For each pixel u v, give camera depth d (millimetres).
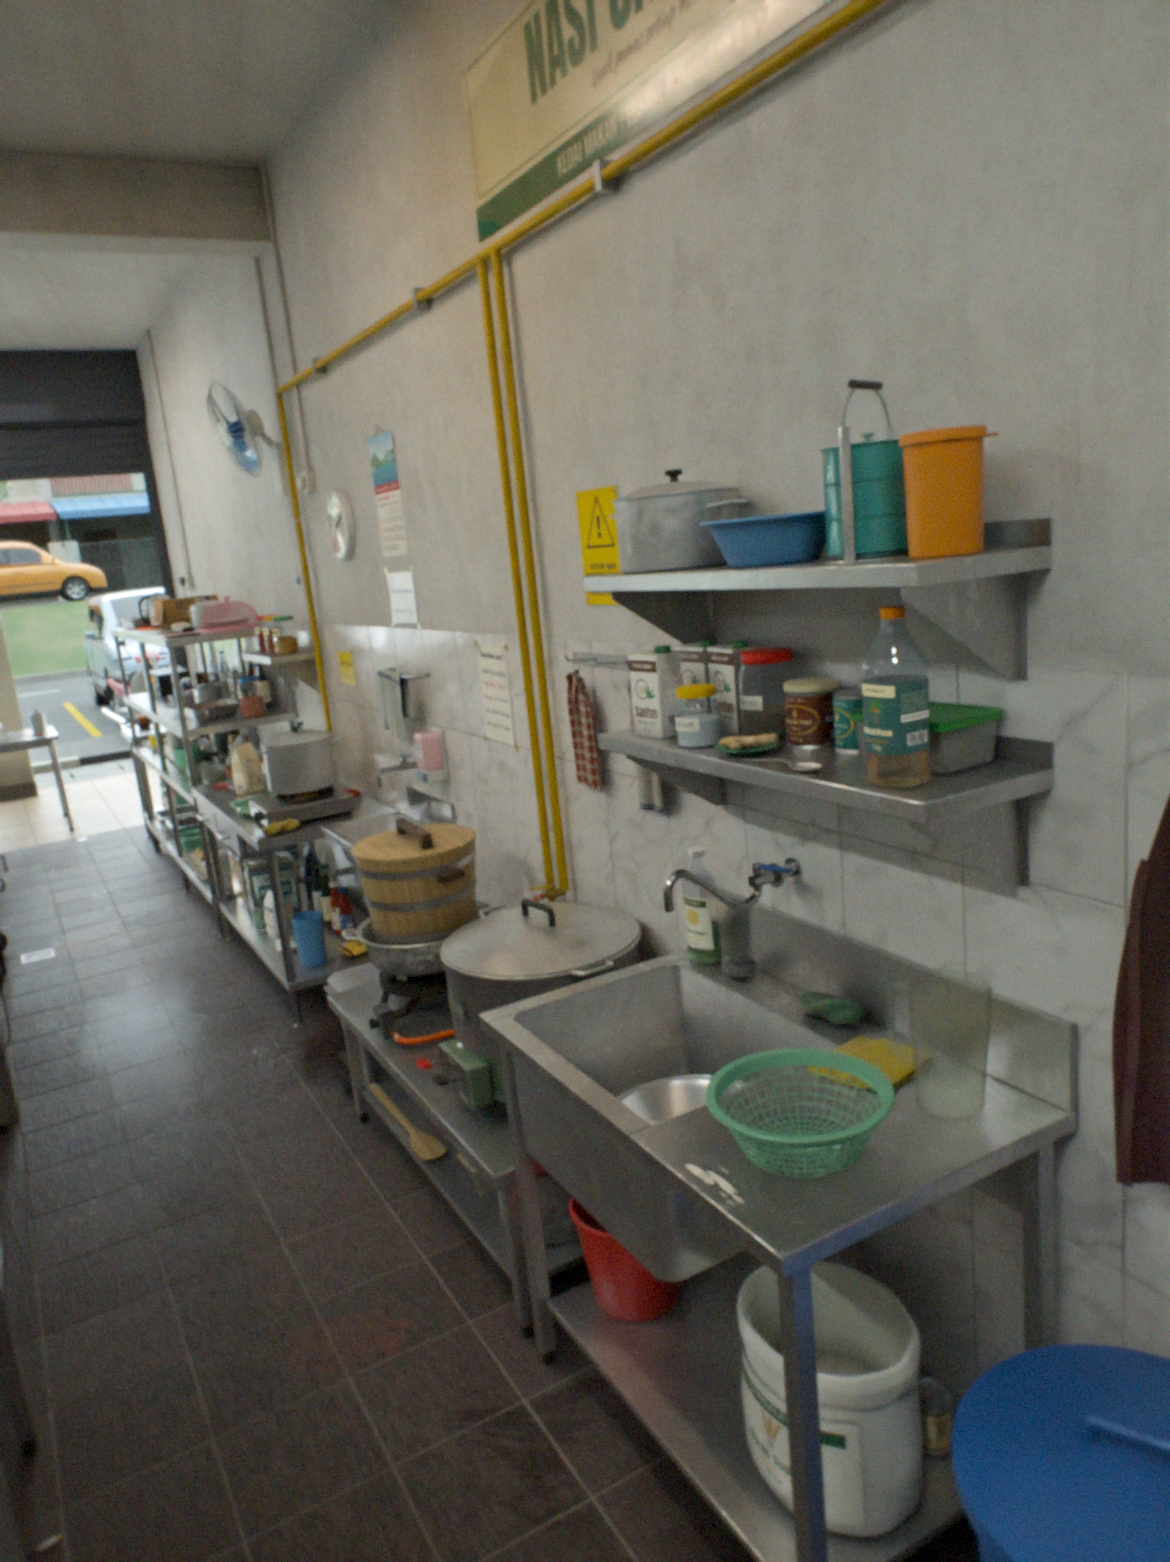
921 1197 1581
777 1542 1803
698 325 2198
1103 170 1416
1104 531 1510
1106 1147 1704
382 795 4638
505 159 2736
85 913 6259
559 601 2931
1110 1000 1647
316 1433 2346
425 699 3967
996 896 1802
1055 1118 1720
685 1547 1999
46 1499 2246
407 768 4042
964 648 1762
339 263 3891
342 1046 4209
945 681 1810
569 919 2753
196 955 5382
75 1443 2385
